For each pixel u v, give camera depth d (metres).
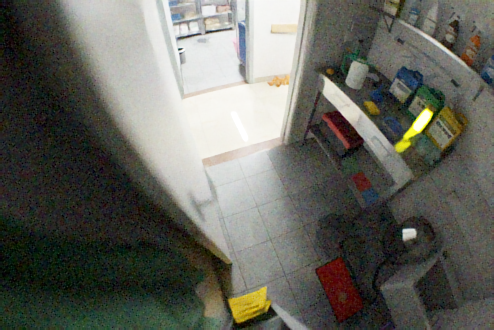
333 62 1.224
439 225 0.952
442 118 0.717
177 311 0.327
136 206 0.422
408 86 0.883
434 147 0.784
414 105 0.890
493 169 0.483
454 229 0.810
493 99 0.394
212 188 0.509
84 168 0.247
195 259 0.835
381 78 1.184
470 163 0.654
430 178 1.004
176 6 3.092
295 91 1.390
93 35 0.102
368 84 1.137
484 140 0.524
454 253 0.794
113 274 0.178
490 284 0.399
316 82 1.351
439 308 0.760
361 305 1.068
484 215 0.558
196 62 3.022
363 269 1.231
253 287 1.213
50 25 0.060
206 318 0.569
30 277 0.071
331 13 0.878
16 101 0.104
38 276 0.079
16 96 0.103
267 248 1.372
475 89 0.497
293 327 0.473
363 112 0.950
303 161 1.810
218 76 2.698
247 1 1.609
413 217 1.076
